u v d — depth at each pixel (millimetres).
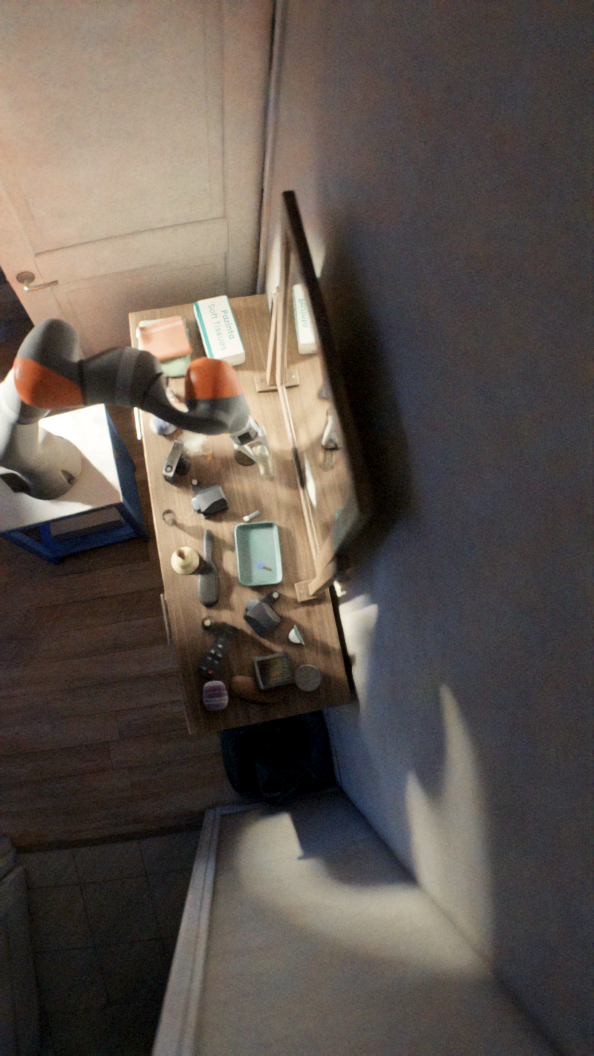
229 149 1471
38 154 1301
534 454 528
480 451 640
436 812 1016
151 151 1408
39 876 2138
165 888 2183
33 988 1964
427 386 757
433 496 809
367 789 1700
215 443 1754
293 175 1270
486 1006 717
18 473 1713
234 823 2043
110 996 2035
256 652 1621
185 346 1750
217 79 1241
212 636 1620
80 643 2396
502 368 556
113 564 2489
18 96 1120
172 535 1677
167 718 2358
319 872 1429
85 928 2103
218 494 1658
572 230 399
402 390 855
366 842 1592
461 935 944
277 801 2188
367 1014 764
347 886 1302
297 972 934
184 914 1256
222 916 1239
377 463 1053
